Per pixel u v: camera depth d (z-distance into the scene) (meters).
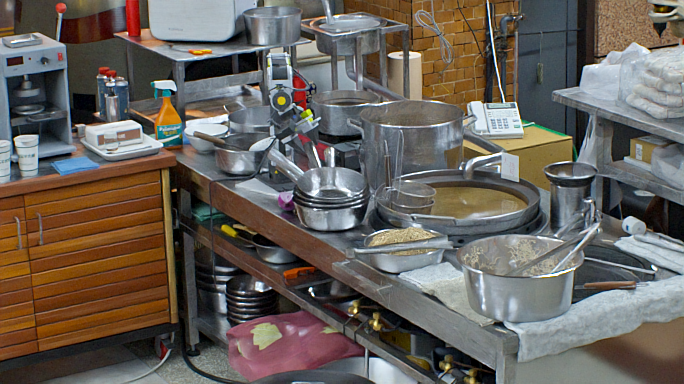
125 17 9.143
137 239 5.859
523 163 6.039
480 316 4.298
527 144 6.049
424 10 6.783
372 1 7.018
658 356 4.528
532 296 4.206
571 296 4.306
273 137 5.460
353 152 5.693
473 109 6.196
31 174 5.607
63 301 5.763
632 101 5.019
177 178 5.960
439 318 4.433
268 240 5.645
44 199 5.621
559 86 7.354
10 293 5.645
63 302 5.764
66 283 5.751
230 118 6.068
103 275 5.821
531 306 4.220
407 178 5.326
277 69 5.228
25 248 5.634
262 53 6.313
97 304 5.839
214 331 5.995
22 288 5.665
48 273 5.703
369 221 5.130
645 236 4.798
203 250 6.271
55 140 5.939
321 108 5.751
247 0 6.419
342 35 6.216
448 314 4.387
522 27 7.154
